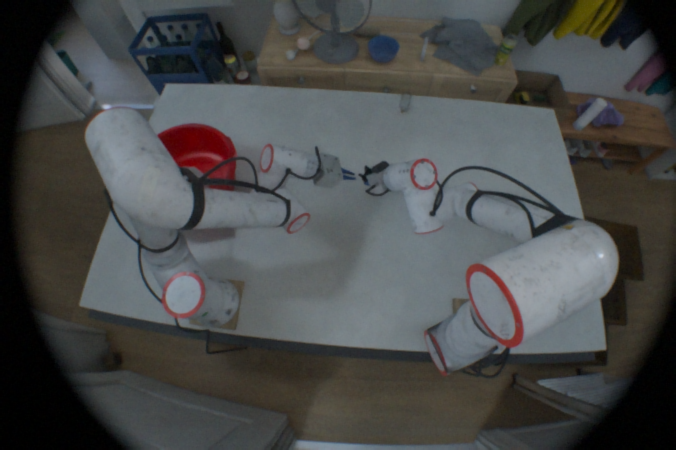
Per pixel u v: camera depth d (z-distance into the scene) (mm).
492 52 1324
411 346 875
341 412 1449
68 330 1243
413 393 1490
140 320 891
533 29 1374
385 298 935
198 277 734
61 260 1748
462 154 1170
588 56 1583
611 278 347
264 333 886
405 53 1362
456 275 968
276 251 996
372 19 1471
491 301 375
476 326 474
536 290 332
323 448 1370
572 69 1687
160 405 1141
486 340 481
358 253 996
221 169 1128
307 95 1293
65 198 1946
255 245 1004
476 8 1414
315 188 1099
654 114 1784
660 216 1930
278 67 1316
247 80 1628
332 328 896
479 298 406
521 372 1525
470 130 1222
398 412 1450
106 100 2347
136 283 939
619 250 1424
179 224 468
